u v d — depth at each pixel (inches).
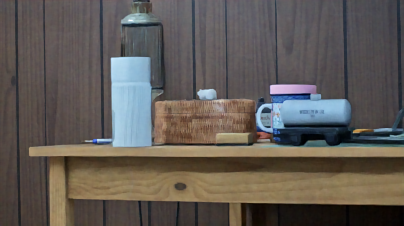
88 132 141.68
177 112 97.12
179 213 136.65
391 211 125.91
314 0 129.36
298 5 130.16
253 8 132.45
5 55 146.65
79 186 96.71
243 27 132.99
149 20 103.17
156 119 100.03
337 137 88.14
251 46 132.60
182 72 136.28
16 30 145.91
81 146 96.93
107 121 140.55
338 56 128.27
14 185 146.30
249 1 132.64
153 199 93.83
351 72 127.66
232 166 90.90
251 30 132.58
